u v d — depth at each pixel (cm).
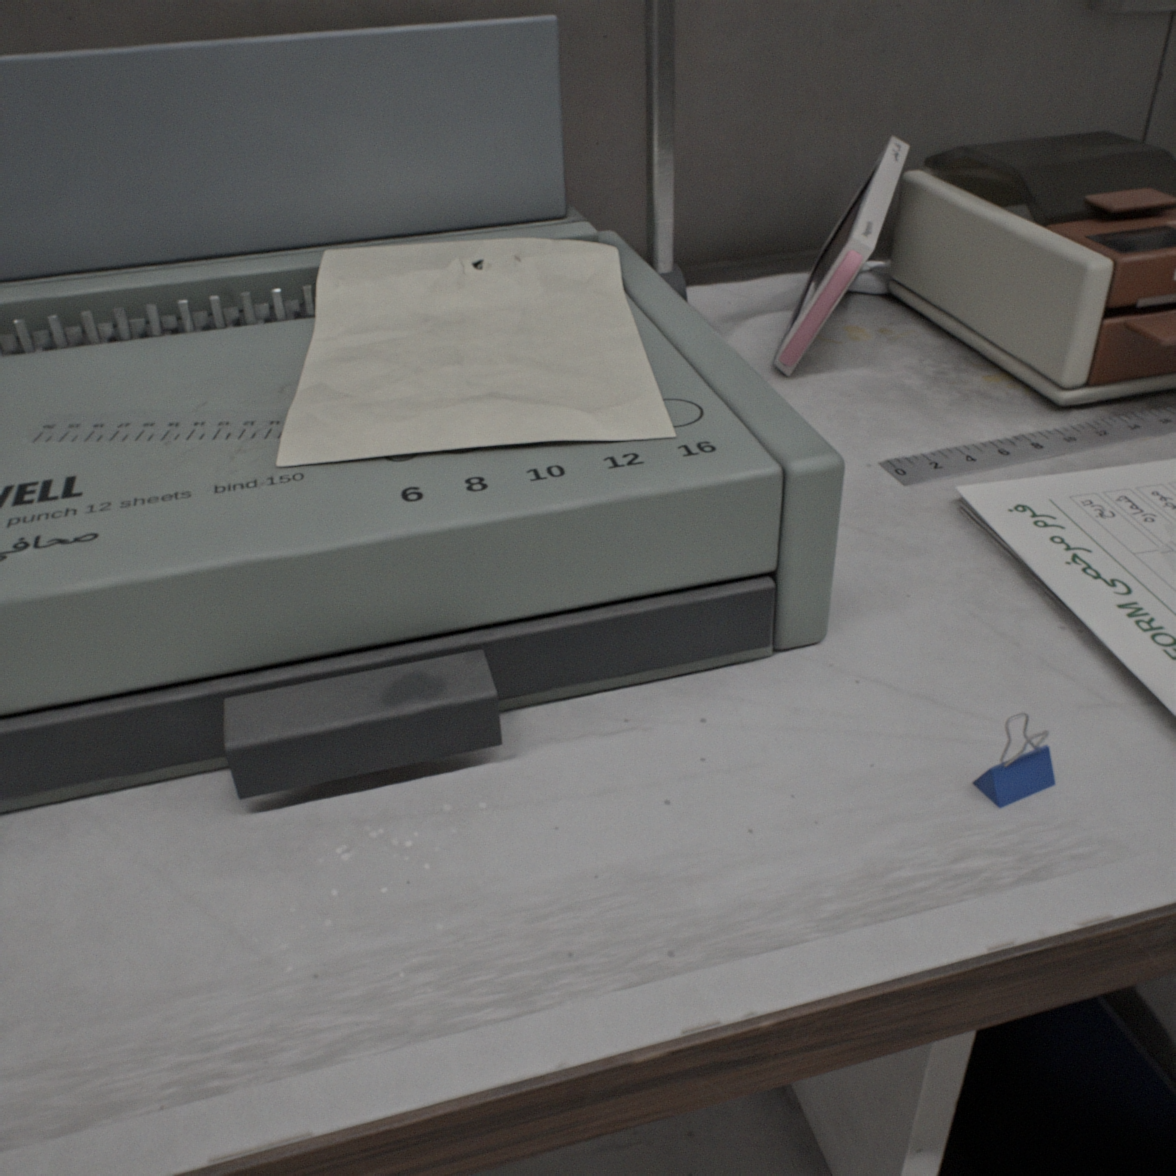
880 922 33.3
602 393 44.8
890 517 52.6
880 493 54.5
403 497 38.4
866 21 78.8
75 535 37.1
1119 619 44.1
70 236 53.9
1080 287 57.2
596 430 41.9
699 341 49.3
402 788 38.7
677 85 77.7
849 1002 31.1
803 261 83.7
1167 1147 88.6
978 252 65.2
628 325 50.9
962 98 83.8
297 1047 30.5
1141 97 87.7
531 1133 30.4
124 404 45.7
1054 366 60.3
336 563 36.6
